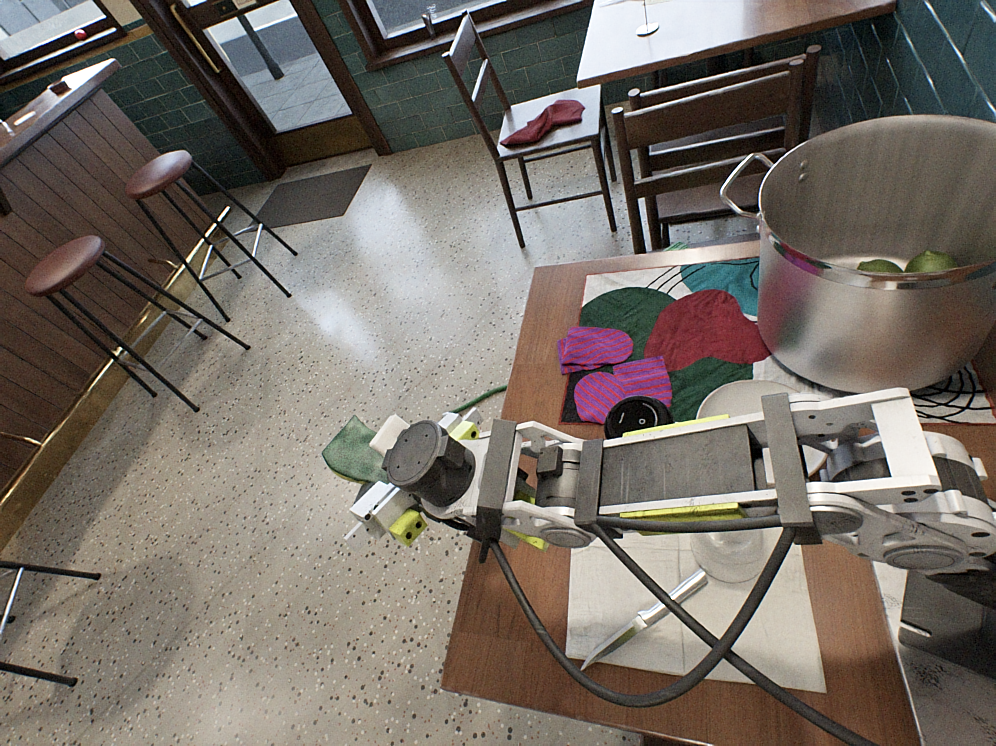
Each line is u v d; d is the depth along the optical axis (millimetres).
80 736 1663
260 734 1483
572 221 2409
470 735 1312
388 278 2616
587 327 972
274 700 1528
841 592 616
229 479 2132
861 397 331
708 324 902
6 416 2348
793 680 581
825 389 767
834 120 1982
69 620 1962
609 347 934
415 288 2494
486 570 771
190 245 3202
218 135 3613
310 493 1949
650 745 819
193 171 3924
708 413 750
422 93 3080
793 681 581
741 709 582
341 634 1581
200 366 2692
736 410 765
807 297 654
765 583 308
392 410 2066
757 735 565
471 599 752
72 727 1691
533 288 1104
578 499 407
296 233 3224
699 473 370
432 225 2776
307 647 1591
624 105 2867
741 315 891
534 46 2753
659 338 918
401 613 1558
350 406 2157
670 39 1561
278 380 2414
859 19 1343
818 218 822
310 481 1984
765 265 714
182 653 1721
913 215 776
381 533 555
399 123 3266
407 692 1421
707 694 599
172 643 1756
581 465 427
